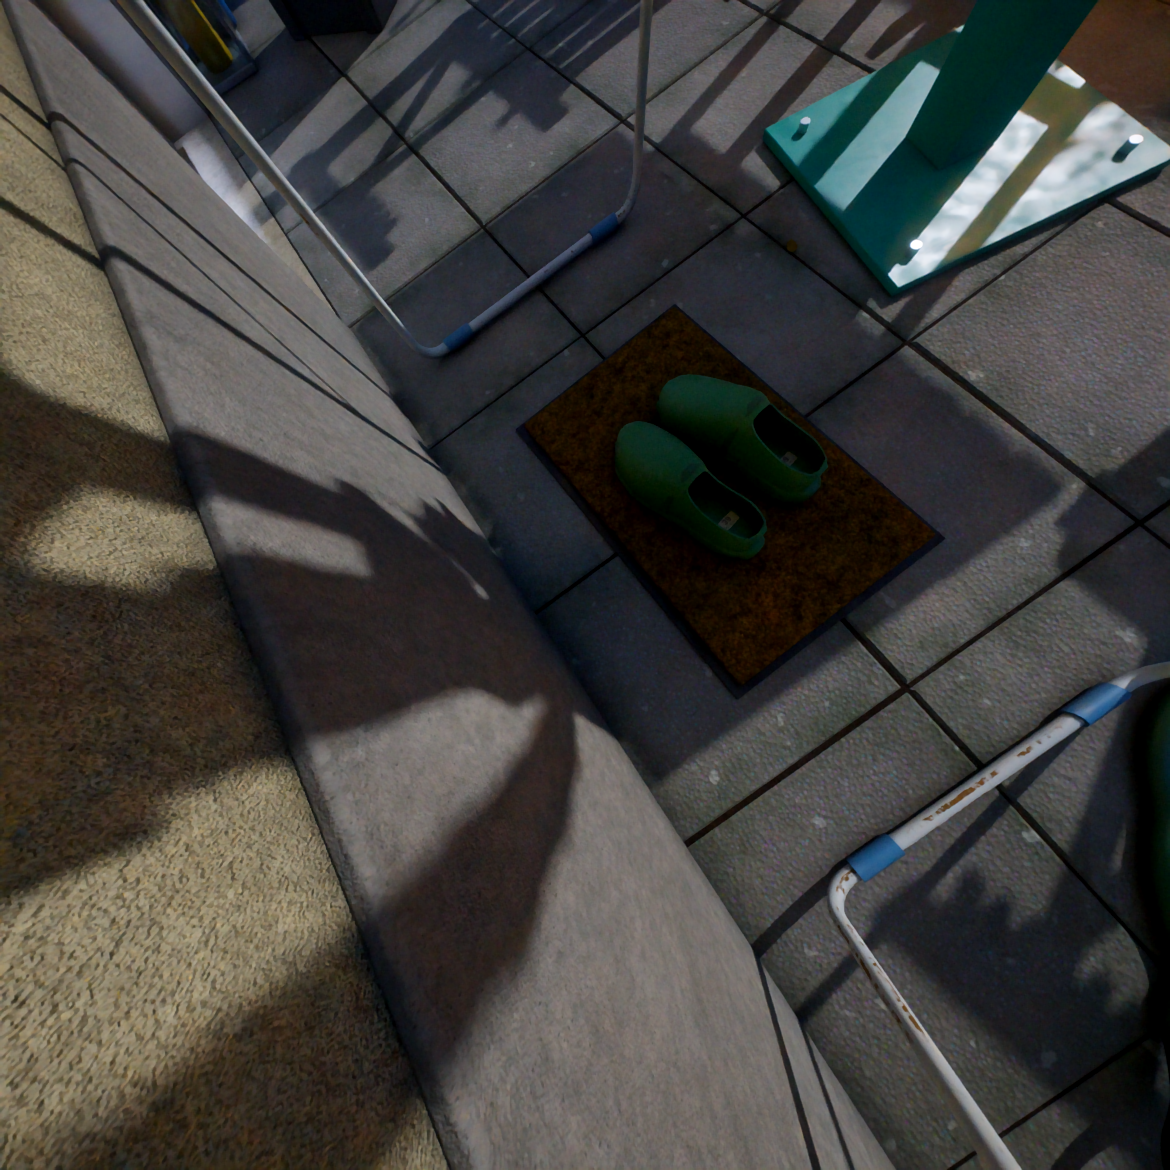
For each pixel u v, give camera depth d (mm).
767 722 367
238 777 89
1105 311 391
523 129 602
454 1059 83
